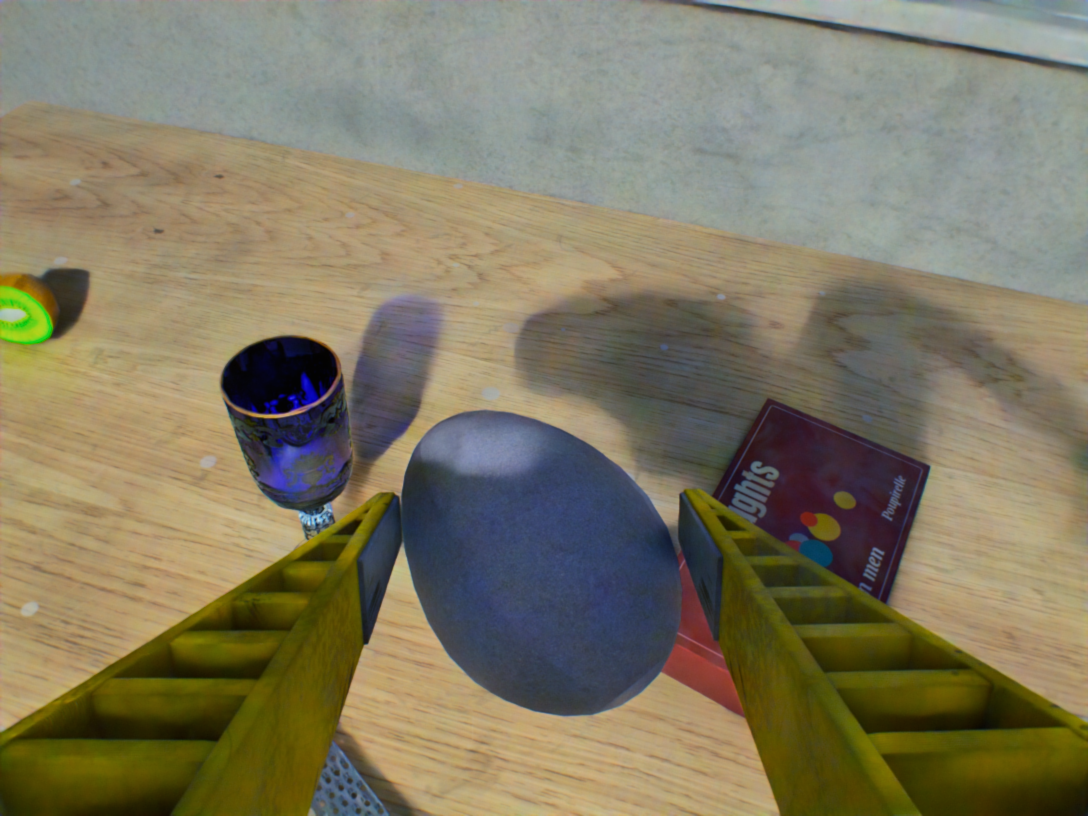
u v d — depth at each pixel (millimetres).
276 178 762
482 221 728
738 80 788
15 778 86
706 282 681
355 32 862
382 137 945
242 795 87
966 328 656
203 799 79
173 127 823
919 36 678
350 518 165
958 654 106
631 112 841
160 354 586
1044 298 692
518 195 762
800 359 618
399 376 582
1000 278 854
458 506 170
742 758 403
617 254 702
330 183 760
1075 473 549
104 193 731
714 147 843
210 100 974
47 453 516
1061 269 828
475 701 417
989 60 713
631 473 530
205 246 681
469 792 385
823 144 808
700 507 170
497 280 668
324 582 133
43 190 730
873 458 503
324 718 121
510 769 393
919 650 111
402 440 540
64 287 634
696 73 794
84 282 640
